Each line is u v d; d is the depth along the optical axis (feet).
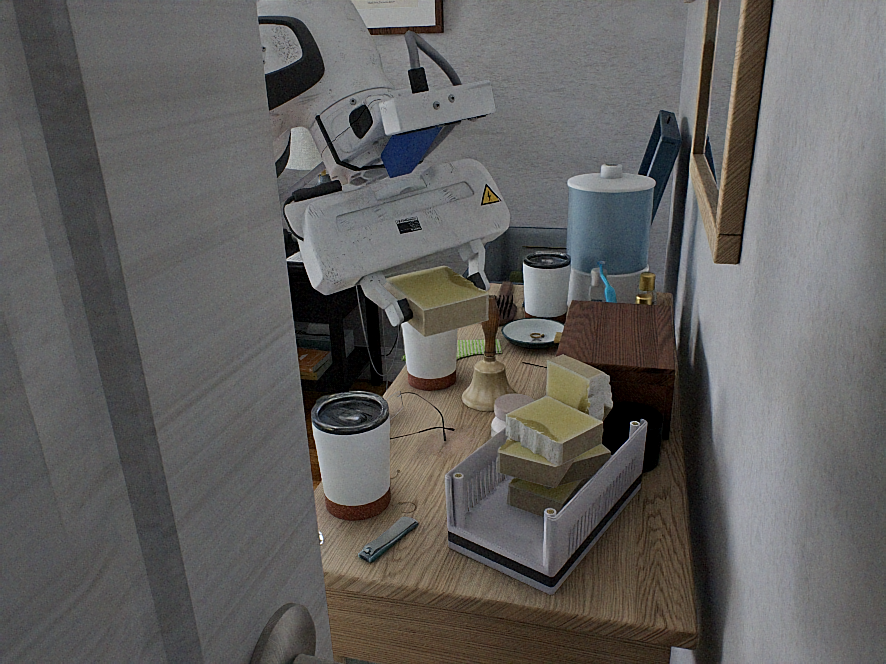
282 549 1.248
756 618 1.643
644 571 2.344
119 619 0.893
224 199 0.998
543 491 2.495
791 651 1.313
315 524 1.367
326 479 2.609
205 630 1.044
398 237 2.036
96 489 0.842
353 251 1.963
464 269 8.420
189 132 0.914
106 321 0.823
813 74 1.472
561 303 4.237
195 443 0.982
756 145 2.140
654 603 2.213
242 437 1.095
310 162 7.425
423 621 2.450
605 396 2.830
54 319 0.763
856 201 1.119
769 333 1.734
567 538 2.248
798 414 1.389
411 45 1.734
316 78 1.995
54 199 0.753
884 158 1.005
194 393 0.970
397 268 2.118
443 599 2.301
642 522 2.575
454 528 2.427
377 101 1.865
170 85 0.872
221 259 1.003
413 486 2.826
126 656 0.909
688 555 2.408
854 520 1.020
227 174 1.000
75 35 0.730
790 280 1.546
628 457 2.558
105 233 0.797
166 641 0.994
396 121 1.718
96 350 0.825
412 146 1.920
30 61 0.708
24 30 0.698
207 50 0.934
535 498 2.483
